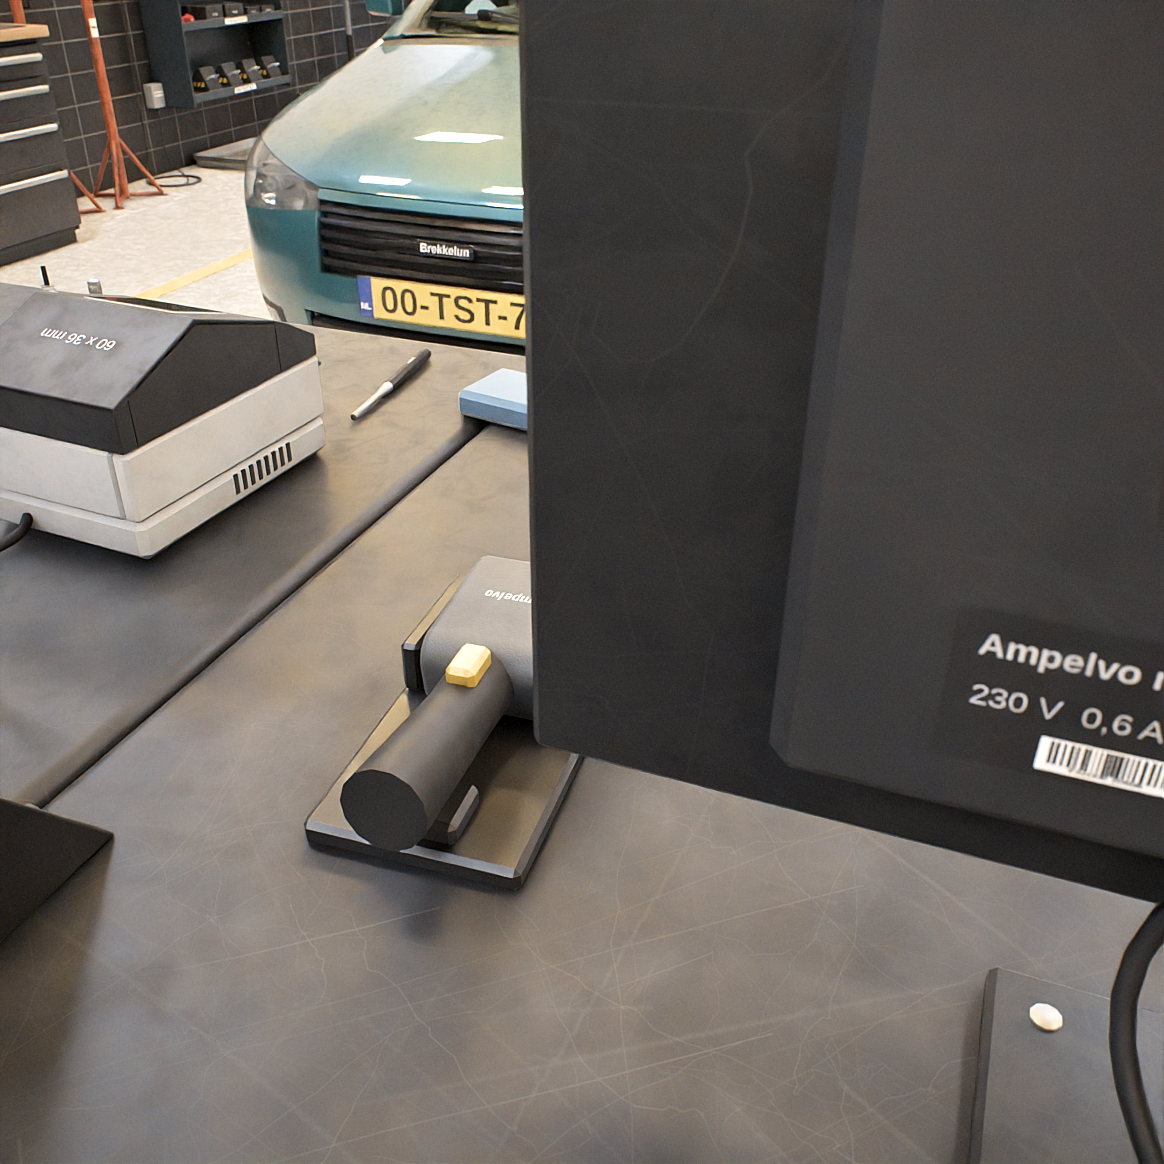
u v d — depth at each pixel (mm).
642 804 509
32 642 619
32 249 4966
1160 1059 384
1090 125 191
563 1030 407
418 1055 398
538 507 303
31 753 538
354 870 474
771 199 242
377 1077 391
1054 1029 393
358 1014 413
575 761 520
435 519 744
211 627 632
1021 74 191
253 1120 377
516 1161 365
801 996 420
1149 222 195
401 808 436
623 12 234
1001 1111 367
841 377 228
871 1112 380
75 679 590
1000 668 246
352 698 576
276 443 779
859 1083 389
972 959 435
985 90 194
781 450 269
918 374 222
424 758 446
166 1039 403
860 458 235
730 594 294
